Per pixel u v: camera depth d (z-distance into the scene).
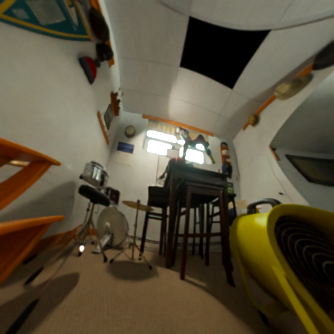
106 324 0.372
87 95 1.149
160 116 2.746
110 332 0.356
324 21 1.430
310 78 1.595
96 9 1.141
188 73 1.850
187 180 0.995
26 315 0.443
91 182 1.218
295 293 0.430
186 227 0.833
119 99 2.101
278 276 0.446
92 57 1.146
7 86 0.687
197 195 1.197
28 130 0.739
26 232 0.446
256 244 0.514
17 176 0.513
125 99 2.422
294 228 0.504
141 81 2.073
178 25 1.334
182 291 0.533
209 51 1.498
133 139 2.437
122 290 0.482
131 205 1.118
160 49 1.577
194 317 0.422
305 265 0.475
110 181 2.008
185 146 1.851
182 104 2.411
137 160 2.269
